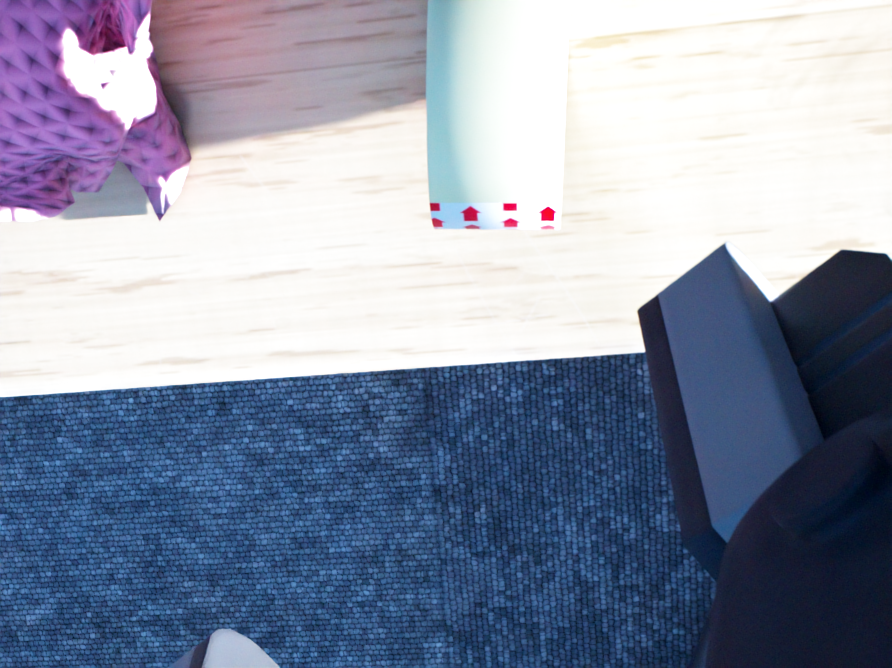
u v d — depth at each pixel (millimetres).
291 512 949
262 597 972
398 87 314
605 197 315
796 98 302
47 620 1004
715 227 313
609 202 315
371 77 314
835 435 82
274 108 320
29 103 294
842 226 309
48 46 291
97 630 1000
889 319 98
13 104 296
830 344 102
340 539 950
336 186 323
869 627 68
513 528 928
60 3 288
